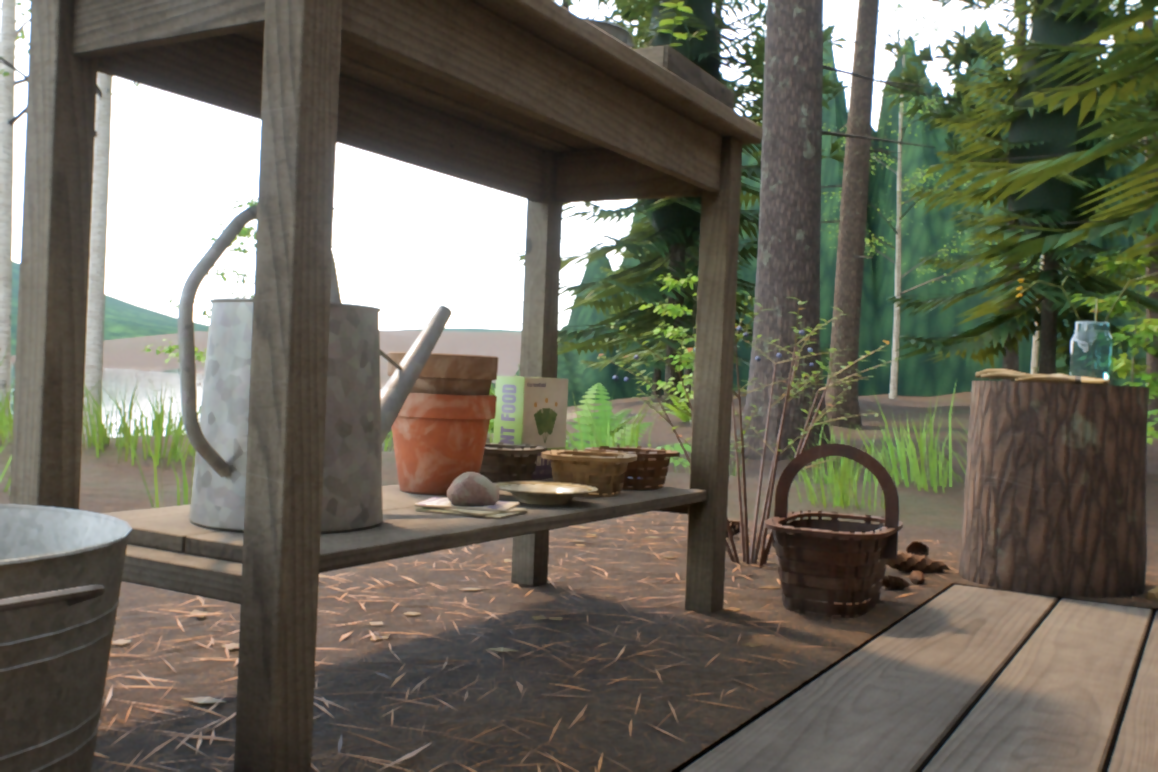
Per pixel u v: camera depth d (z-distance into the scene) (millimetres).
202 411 1180
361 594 1831
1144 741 1211
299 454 968
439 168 1705
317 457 988
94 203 12751
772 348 8621
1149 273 31477
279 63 968
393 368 1559
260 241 975
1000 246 8107
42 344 1127
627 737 1147
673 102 1588
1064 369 20309
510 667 1403
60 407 1144
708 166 1747
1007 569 2121
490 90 1226
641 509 1584
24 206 1147
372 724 1155
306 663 985
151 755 1038
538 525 1344
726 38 21301
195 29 1046
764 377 8657
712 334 1793
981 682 1432
